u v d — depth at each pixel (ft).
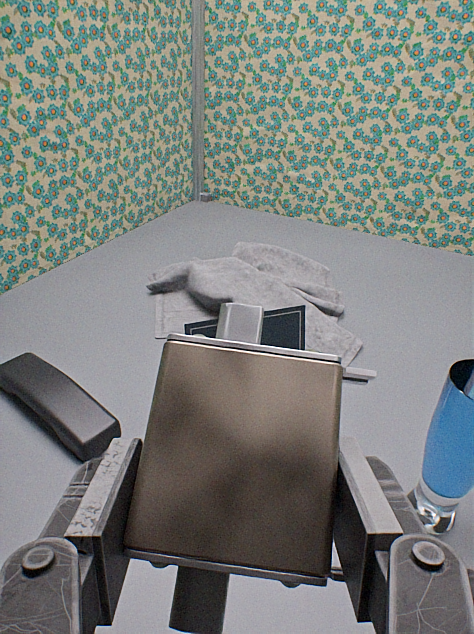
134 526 0.298
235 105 2.989
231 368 0.339
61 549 0.238
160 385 0.334
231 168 3.230
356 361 1.770
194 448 0.317
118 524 0.293
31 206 2.097
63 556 0.233
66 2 1.940
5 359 1.669
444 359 1.810
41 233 2.198
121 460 0.328
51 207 2.209
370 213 2.934
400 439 1.424
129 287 2.195
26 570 0.220
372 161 2.770
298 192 3.089
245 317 0.399
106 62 2.256
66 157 2.204
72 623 0.195
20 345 1.748
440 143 2.550
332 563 1.067
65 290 2.139
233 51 2.821
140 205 2.861
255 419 0.325
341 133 2.772
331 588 1.016
